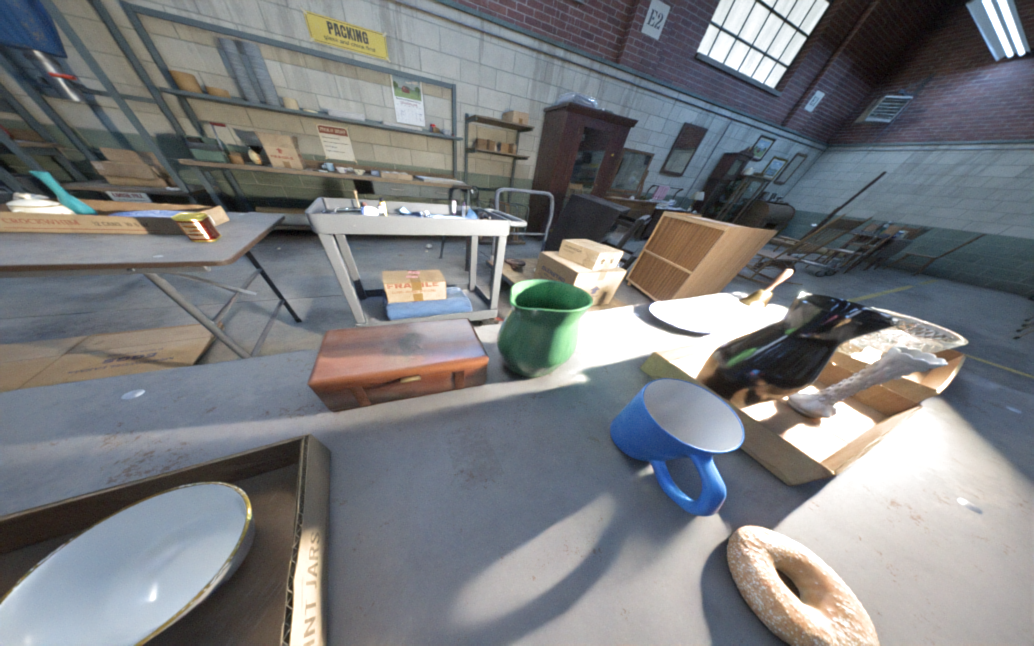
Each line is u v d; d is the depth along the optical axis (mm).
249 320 1461
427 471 254
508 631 171
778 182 6000
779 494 271
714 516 246
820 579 196
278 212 2696
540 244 3884
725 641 177
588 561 207
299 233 3065
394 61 2472
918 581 218
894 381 417
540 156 3520
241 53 2132
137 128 1832
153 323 1351
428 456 268
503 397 349
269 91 2186
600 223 2408
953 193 4654
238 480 227
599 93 3318
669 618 184
